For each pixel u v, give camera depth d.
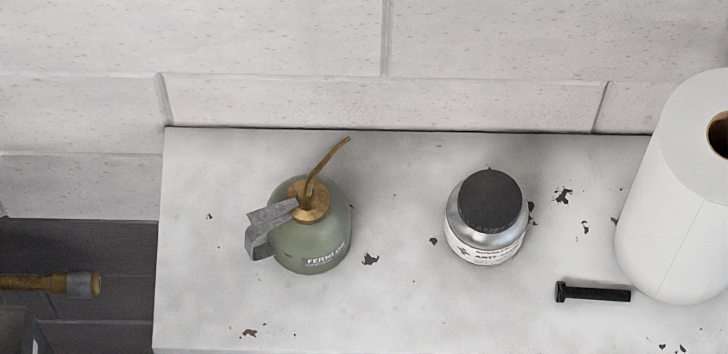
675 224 1.591
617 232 1.768
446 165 1.812
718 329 1.757
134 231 2.119
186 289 1.768
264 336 1.752
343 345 1.750
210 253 1.780
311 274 1.769
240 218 1.792
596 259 1.780
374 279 1.772
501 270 1.776
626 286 1.771
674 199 1.554
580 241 1.787
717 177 1.521
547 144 1.821
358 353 1.752
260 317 1.759
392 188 1.804
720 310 1.764
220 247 1.782
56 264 2.235
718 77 1.552
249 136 1.821
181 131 1.823
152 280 2.293
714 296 1.762
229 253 1.780
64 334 2.515
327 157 1.622
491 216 1.703
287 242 1.709
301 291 1.768
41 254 2.201
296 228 1.698
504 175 1.717
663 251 1.656
